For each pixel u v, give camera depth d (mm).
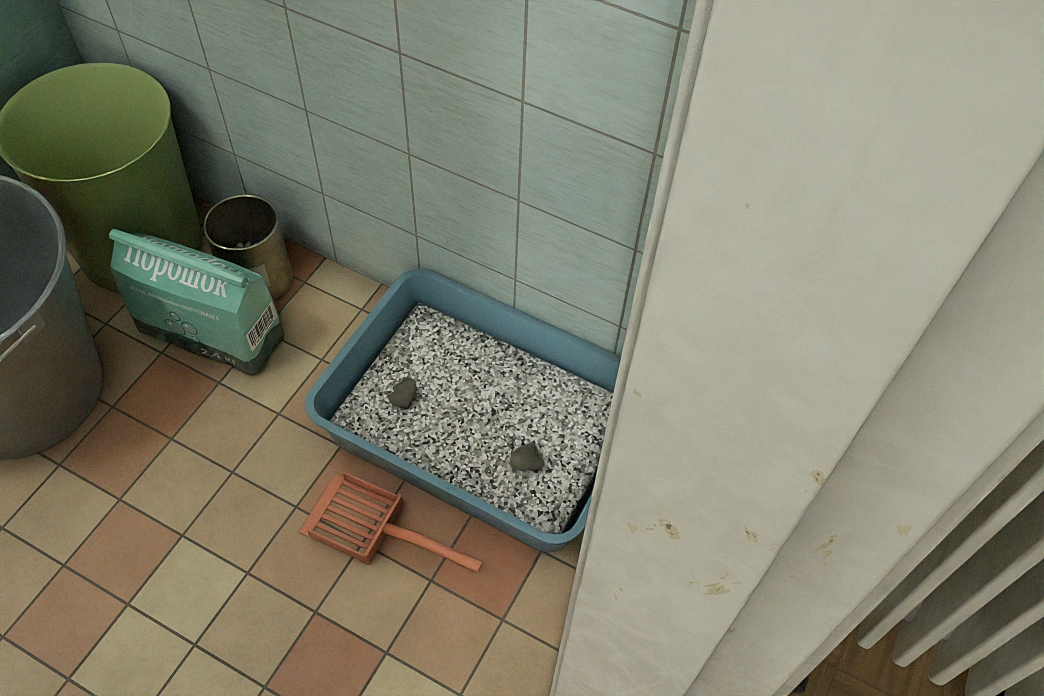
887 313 264
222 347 1295
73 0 1275
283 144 1285
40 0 1270
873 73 212
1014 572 809
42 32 1294
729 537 403
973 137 212
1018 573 807
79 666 1116
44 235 1206
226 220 1370
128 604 1157
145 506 1227
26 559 1184
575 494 1205
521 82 986
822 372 295
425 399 1274
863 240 249
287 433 1291
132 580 1174
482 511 1180
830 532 385
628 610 520
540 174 1077
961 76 203
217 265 1243
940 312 270
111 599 1160
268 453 1274
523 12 916
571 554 1208
